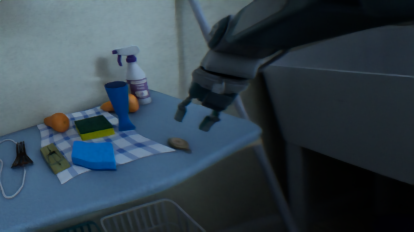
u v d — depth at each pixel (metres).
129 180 0.353
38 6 0.632
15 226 0.337
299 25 0.163
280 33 0.188
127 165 0.387
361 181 0.751
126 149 0.428
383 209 0.697
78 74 0.666
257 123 0.707
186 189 0.737
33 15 0.636
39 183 0.414
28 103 0.676
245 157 0.725
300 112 0.581
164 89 0.681
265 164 0.551
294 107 0.590
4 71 0.659
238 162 0.727
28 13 0.635
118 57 0.596
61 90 0.673
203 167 0.342
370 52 0.632
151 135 0.448
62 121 0.558
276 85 0.612
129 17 0.644
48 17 0.638
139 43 0.657
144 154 0.398
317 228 0.740
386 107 0.438
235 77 0.290
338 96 0.499
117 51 0.588
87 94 0.677
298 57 0.638
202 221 0.758
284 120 0.626
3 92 0.669
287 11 0.155
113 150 0.421
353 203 0.748
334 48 0.636
